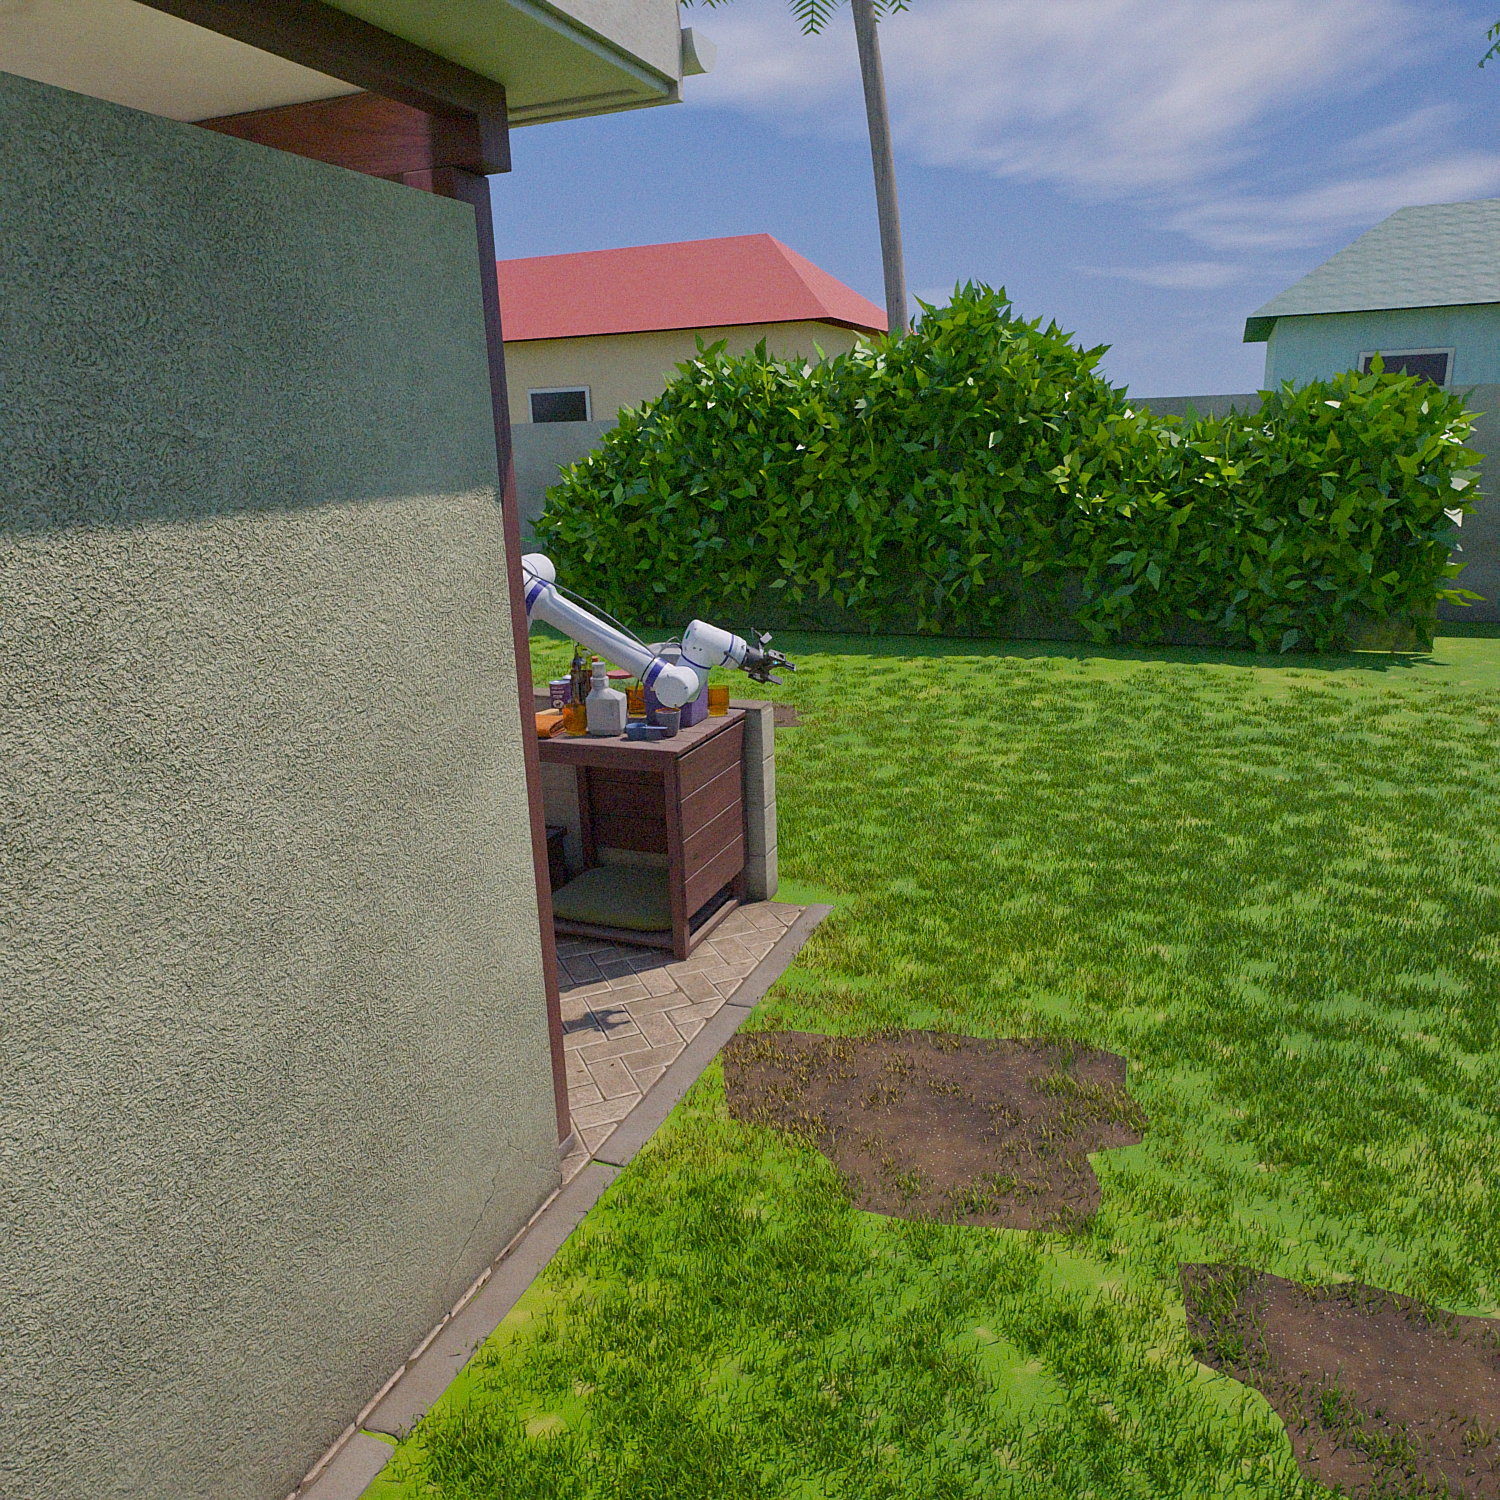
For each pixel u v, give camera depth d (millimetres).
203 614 1633
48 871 1441
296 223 1736
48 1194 1472
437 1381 2154
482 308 2179
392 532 1989
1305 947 3776
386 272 1928
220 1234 1747
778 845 4884
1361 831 4825
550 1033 2710
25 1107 1435
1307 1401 2055
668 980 3714
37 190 1358
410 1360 2212
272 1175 1838
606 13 1962
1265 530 8554
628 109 2287
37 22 1783
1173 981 3568
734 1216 2552
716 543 10116
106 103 1434
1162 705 7070
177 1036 1641
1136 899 4184
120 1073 1560
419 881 2128
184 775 1621
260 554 1721
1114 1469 1927
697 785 3796
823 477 9607
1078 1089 3043
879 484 9474
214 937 1690
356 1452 2007
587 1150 2845
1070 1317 2257
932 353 9504
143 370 1511
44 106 1360
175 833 1615
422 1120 2194
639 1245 2461
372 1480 1961
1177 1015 3389
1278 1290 2319
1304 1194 2591
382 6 1764
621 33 2013
